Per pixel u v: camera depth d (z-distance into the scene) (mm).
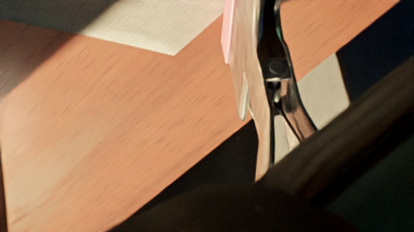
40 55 286
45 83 301
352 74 363
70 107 318
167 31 285
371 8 296
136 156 362
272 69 227
